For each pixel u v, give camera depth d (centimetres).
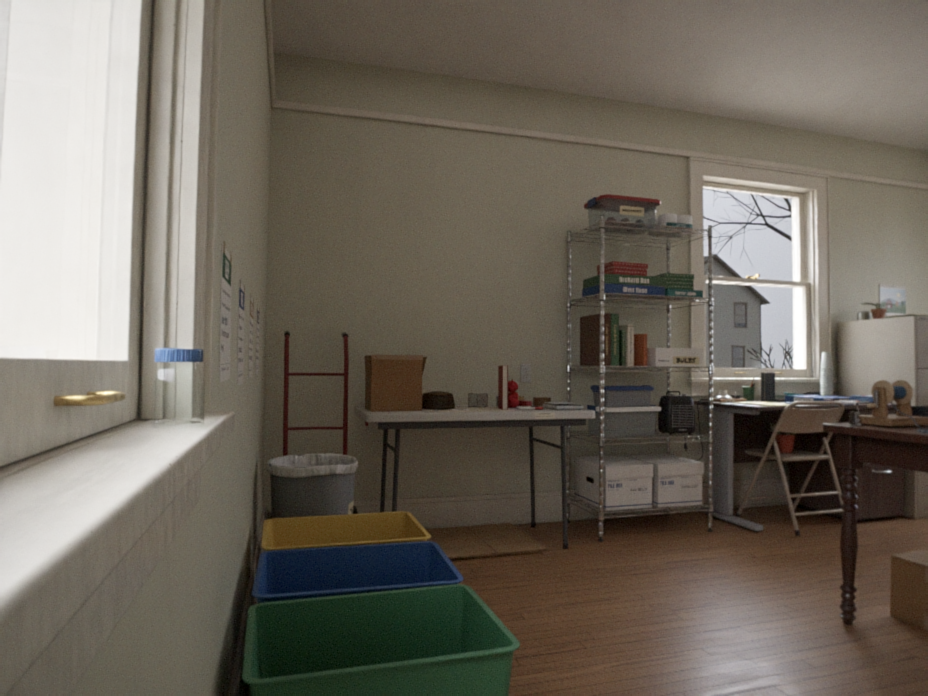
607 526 371.1
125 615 52.0
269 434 338.9
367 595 156.0
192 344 75.3
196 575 93.0
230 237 137.7
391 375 307.4
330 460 277.0
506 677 127.6
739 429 400.9
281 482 245.7
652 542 337.0
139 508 32.2
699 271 415.6
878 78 363.1
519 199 382.8
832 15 298.8
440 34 325.0
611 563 300.5
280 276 342.4
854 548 225.2
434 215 367.6
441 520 362.7
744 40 325.3
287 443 318.5
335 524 237.8
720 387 418.4
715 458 393.3
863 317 429.6
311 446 345.0
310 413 345.2
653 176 409.8
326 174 350.6
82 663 35.5
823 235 446.4
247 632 132.5
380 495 355.0
